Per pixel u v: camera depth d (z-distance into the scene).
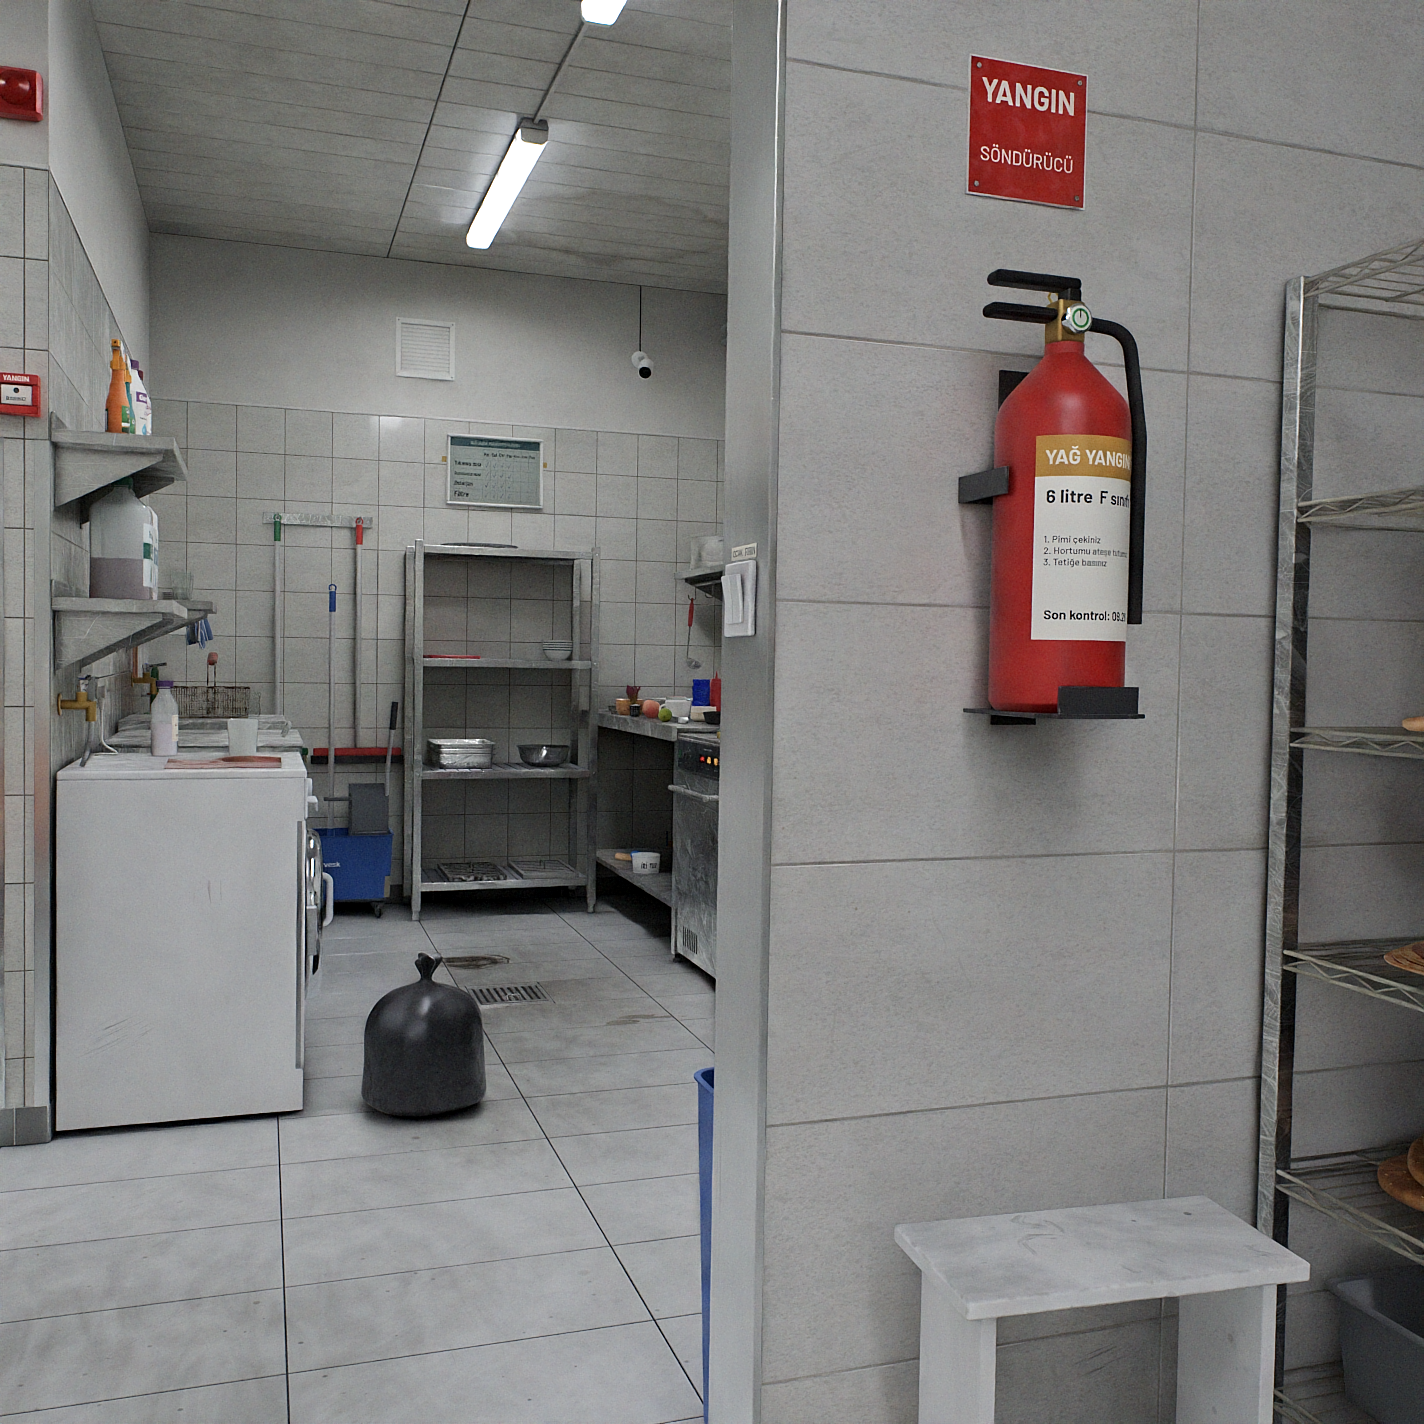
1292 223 1.717
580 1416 2.004
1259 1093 1.753
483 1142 3.127
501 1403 2.036
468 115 4.397
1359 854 1.791
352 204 5.287
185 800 3.170
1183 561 1.686
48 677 3.038
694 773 4.810
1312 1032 1.777
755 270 1.541
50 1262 2.477
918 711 1.573
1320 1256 1.796
